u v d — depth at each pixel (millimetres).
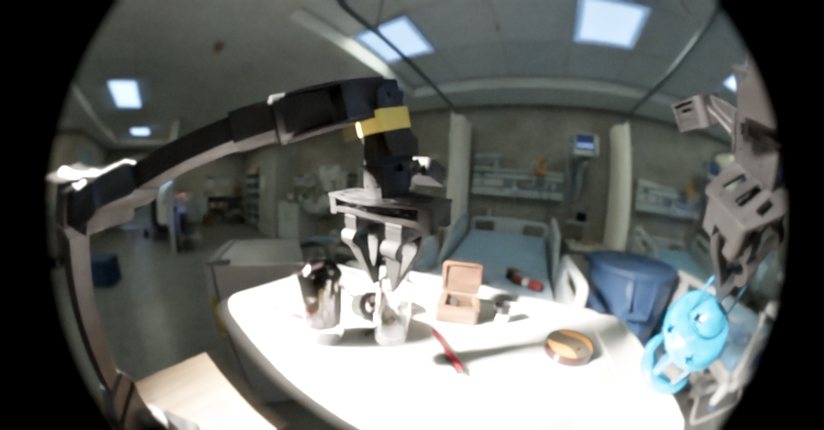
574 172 1940
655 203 1566
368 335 355
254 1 681
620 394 160
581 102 1869
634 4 442
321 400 209
